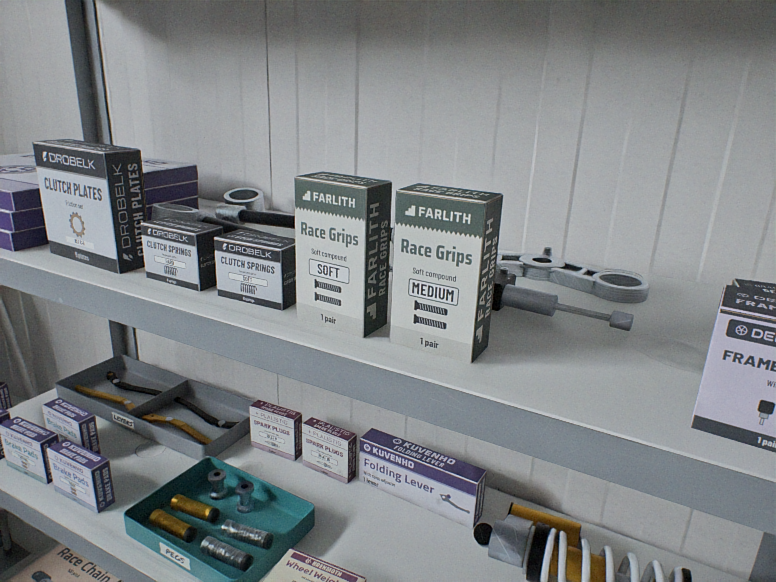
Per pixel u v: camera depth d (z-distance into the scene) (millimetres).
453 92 885
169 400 1263
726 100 723
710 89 728
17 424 1029
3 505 1009
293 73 1010
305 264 593
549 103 822
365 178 571
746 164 730
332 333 589
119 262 729
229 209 976
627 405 477
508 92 846
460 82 875
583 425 450
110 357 1522
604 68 778
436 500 968
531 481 1014
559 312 666
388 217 572
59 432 1085
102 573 1272
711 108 733
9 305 1695
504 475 1035
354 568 863
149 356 1441
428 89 902
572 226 857
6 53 1374
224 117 1111
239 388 1310
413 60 900
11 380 1814
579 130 814
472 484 920
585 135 813
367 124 972
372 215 546
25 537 2096
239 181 1138
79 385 1293
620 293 696
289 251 630
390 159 967
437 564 876
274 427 1091
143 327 677
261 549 887
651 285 768
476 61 854
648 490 437
